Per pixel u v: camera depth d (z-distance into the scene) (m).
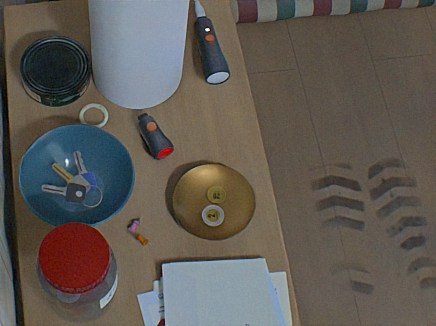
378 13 2.116
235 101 1.034
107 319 0.889
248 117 1.022
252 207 0.944
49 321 0.888
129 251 0.932
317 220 1.817
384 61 2.038
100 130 0.965
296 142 1.920
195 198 0.963
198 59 1.067
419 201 1.837
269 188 0.972
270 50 2.054
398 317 1.693
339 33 2.082
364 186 1.859
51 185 0.954
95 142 0.972
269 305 0.884
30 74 1.019
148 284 0.911
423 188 1.854
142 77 0.965
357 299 1.717
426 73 2.019
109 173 0.967
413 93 1.989
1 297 0.805
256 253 0.930
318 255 1.773
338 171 1.880
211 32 1.051
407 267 1.753
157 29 0.890
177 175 0.982
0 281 0.815
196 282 0.898
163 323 0.884
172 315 0.876
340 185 1.861
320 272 1.752
